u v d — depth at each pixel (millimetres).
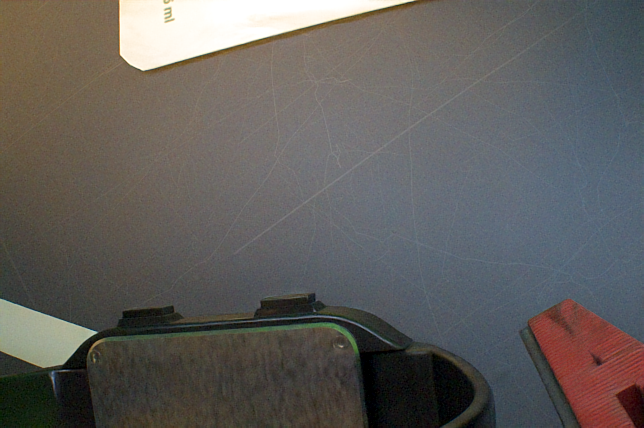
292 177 179
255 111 186
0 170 207
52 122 205
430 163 170
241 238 179
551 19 169
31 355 190
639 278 150
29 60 213
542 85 166
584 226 156
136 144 195
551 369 53
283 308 89
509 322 157
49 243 196
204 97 192
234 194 183
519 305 157
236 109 188
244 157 184
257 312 90
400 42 179
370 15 183
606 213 156
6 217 203
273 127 184
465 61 173
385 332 86
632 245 152
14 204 203
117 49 204
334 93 181
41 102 208
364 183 173
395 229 169
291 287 173
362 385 85
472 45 173
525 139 165
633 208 154
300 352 86
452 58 174
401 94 176
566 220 158
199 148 189
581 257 155
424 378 83
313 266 173
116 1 208
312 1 186
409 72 176
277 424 88
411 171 171
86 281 190
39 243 197
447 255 164
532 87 167
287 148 181
